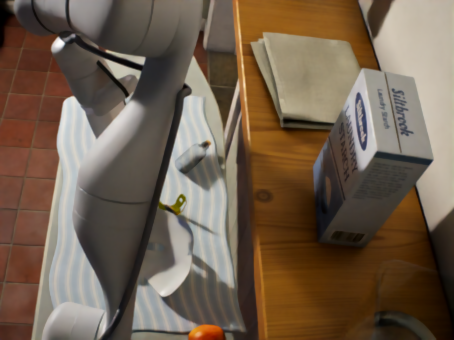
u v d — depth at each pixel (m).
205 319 1.008
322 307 0.482
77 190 0.572
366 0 0.757
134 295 0.631
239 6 0.722
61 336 0.623
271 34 0.678
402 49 0.640
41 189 2.115
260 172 0.560
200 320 1.005
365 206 0.465
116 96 0.825
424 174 0.574
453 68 0.527
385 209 0.468
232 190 1.735
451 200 0.519
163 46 0.517
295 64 0.654
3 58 2.492
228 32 2.674
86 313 0.651
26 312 1.816
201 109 1.321
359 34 0.734
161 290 1.014
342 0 0.777
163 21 0.496
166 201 1.148
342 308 0.485
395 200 0.456
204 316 1.011
